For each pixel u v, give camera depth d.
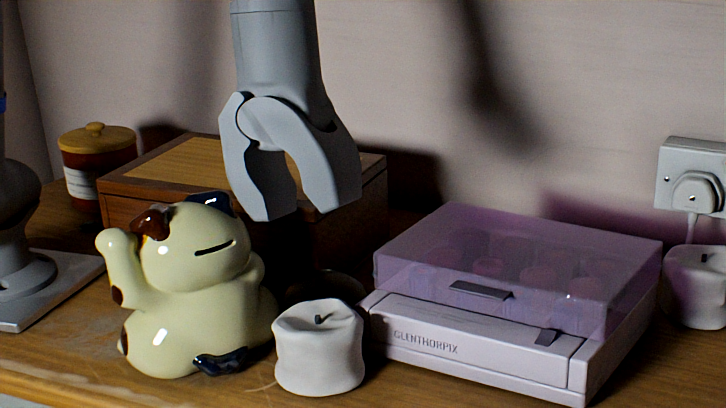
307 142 0.816
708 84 1.049
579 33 1.075
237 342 0.895
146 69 1.307
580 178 1.151
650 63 1.061
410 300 0.918
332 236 1.015
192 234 0.848
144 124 1.350
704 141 1.072
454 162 1.202
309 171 0.821
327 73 1.211
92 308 1.005
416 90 1.177
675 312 0.989
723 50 1.028
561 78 1.105
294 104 0.825
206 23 1.242
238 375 0.899
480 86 1.145
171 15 1.255
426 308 0.905
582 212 1.170
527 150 1.160
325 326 0.868
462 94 1.158
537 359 0.845
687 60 1.046
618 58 1.072
